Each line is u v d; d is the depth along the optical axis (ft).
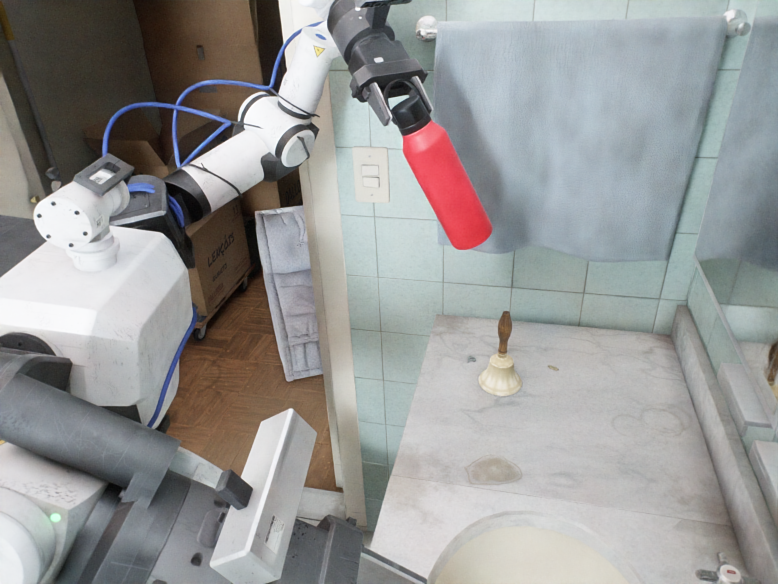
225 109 9.771
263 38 9.295
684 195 3.475
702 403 3.327
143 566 1.021
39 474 1.037
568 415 3.459
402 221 4.203
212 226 8.831
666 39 3.077
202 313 8.880
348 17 2.920
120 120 8.596
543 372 3.807
